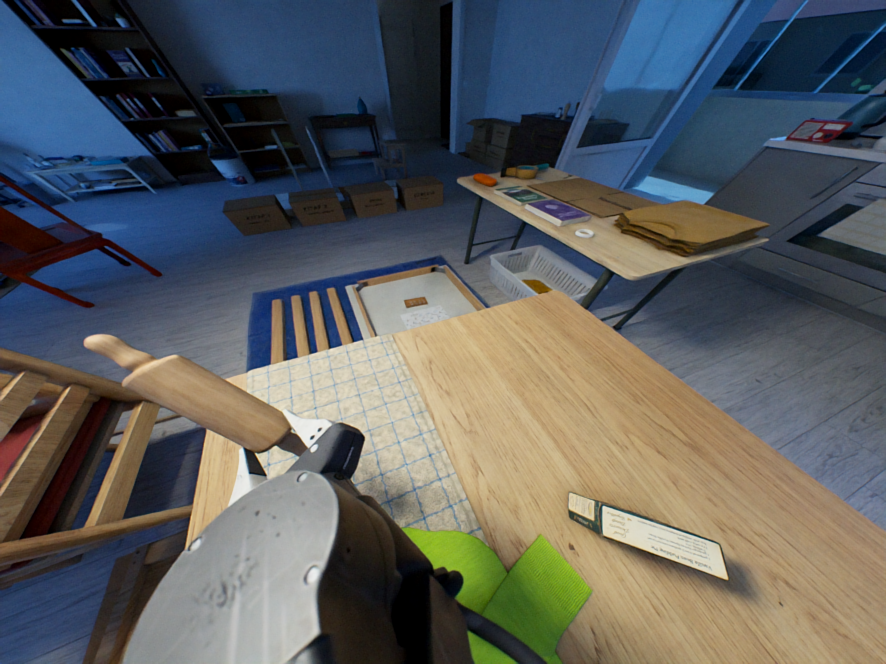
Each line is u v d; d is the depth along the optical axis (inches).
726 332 54.35
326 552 2.84
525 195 42.73
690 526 12.27
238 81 116.02
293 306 59.64
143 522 23.85
